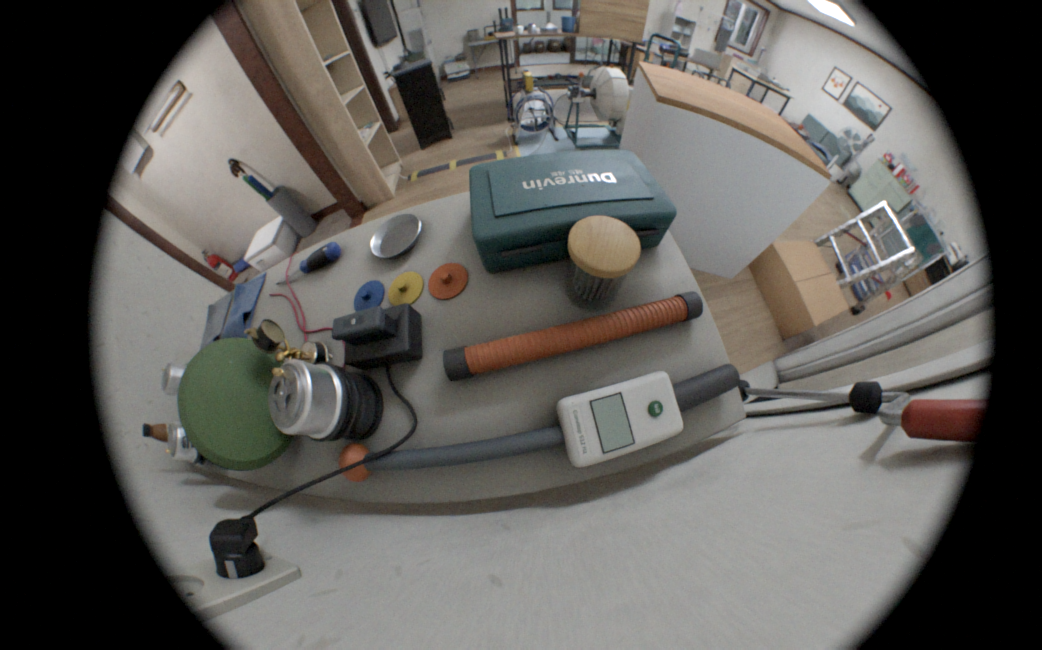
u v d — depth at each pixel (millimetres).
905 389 68
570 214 266
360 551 125
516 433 252
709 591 55
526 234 264
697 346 282
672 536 111
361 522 189
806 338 1002
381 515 219
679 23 1936
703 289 1125
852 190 1666
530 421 256
